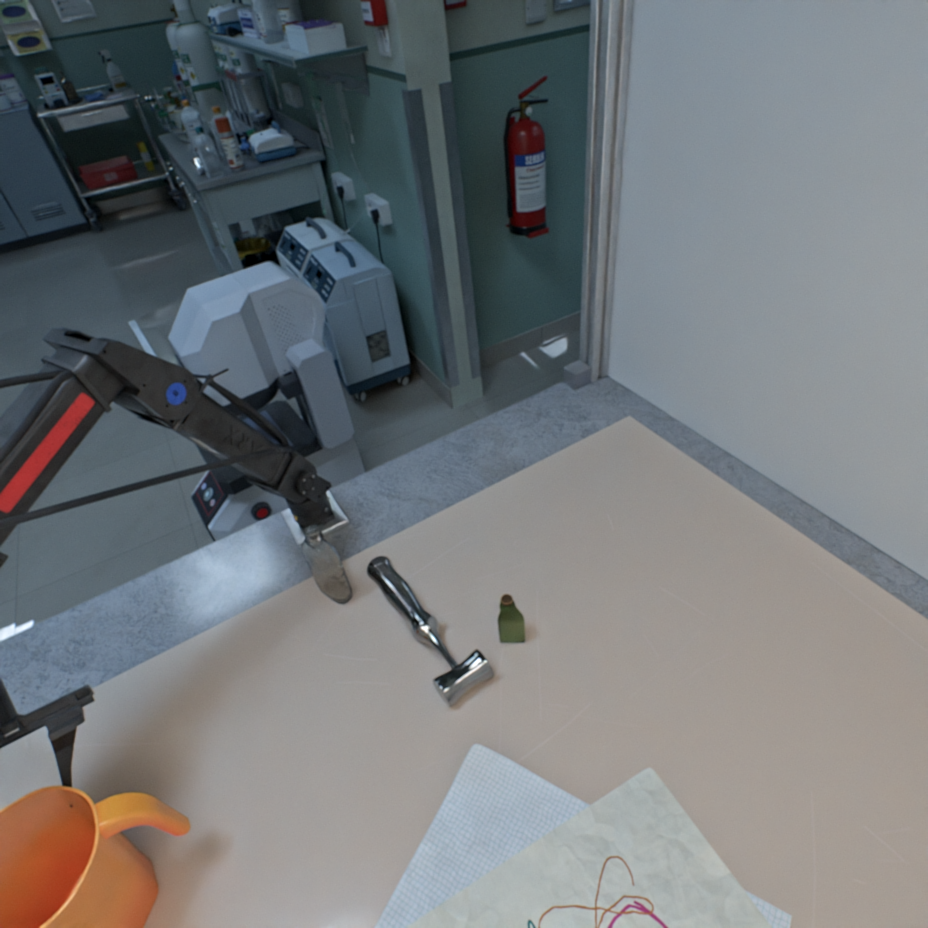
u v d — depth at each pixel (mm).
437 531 909
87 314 3727
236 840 620
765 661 704
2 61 4435
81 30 4548
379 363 2596
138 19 4669
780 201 722
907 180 600
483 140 2212
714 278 853
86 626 848
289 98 2781
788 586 776
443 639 770
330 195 2962
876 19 567
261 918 568
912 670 679
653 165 862
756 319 821
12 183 4493
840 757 620
